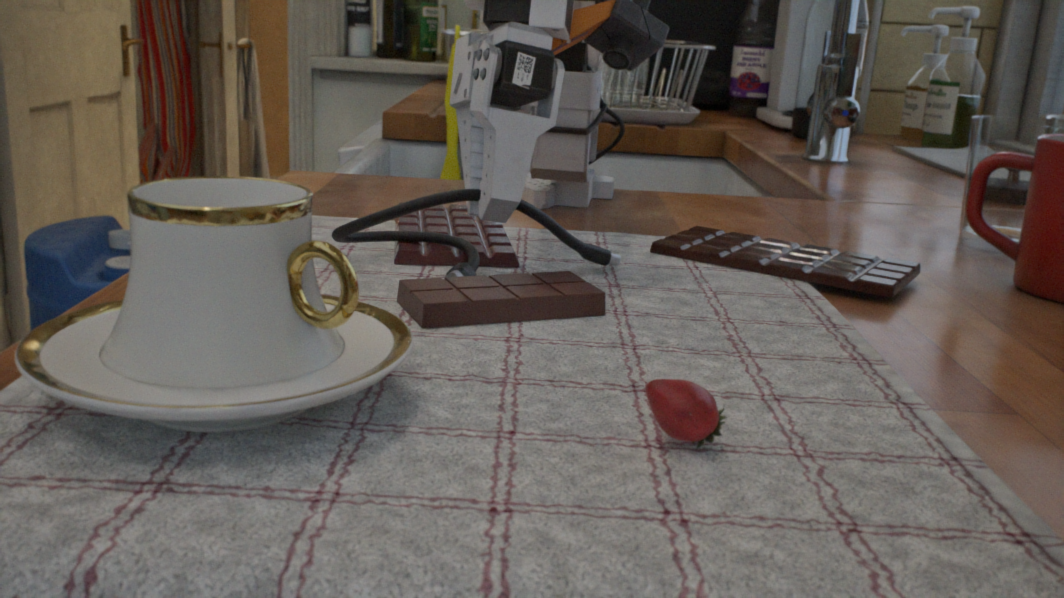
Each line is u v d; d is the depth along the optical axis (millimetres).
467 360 444
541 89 522
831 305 567
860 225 826
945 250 749
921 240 780
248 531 291
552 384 421
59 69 2661
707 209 858
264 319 350
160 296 344
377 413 382
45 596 269
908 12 1511
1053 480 369
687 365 454
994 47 1524
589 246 594
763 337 502
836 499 334
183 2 3856
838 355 481
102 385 334
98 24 2873
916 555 300
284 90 5064
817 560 292
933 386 459
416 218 689
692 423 354
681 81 1695
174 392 333
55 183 2691
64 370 345
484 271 597
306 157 2240
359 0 2157
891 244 759
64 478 319
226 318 344
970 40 1349
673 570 283
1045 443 402
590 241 693
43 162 2621
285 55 5018
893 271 624
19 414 364
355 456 345
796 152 1278
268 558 279
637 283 590
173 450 342
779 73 1597
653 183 1516
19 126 2477
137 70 3943
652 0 1737
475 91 524
